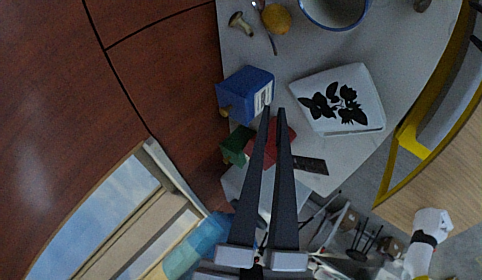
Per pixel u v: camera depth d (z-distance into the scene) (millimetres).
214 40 428
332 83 252
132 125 379
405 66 179
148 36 291
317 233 2086
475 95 166
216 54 465
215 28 405
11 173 157
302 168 534
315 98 291
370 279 1319
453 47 319
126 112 349
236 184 719
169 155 543
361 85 220
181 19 321
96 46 223
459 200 284
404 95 207
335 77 244
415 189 435
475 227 524
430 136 585
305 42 276
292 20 260
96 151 328
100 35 217
